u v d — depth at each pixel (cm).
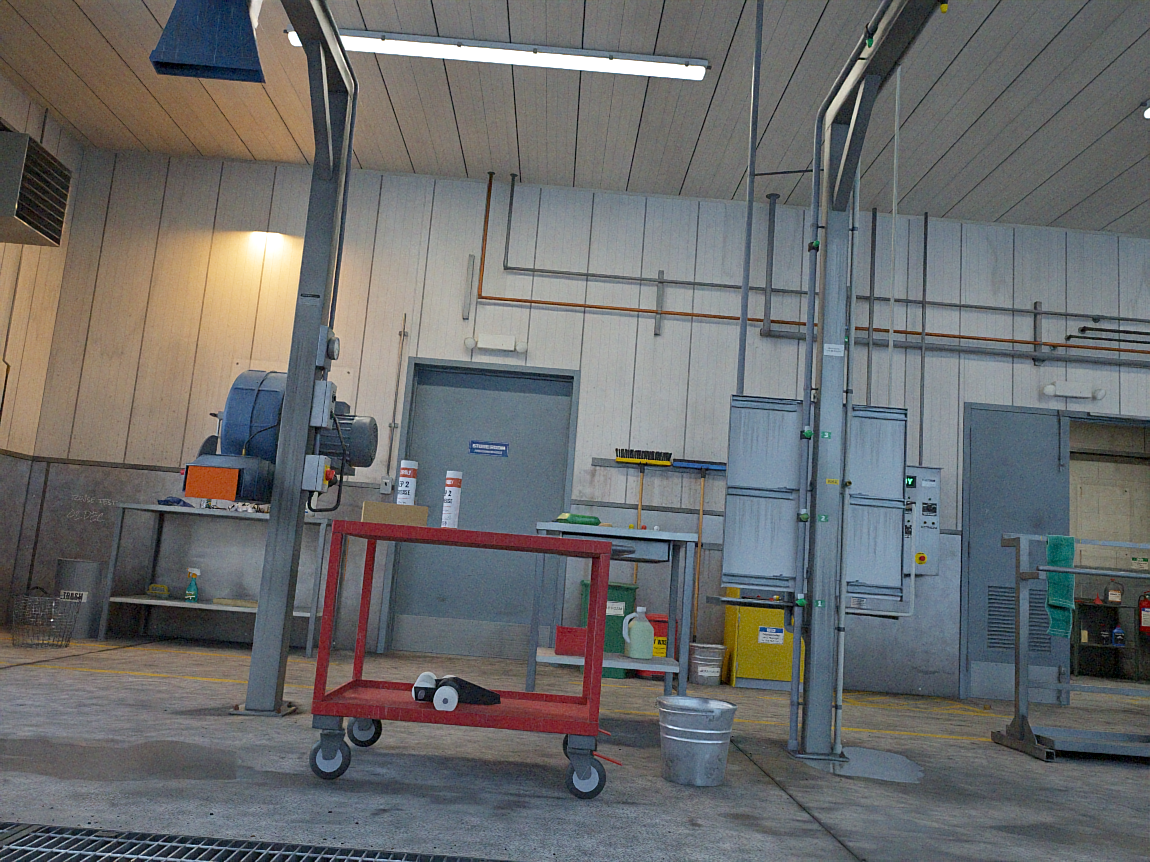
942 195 688.5
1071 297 721.6
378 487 688.0
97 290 705.4
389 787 275.2
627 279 709.6
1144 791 365.3
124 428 690.5
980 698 687.0
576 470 693.3
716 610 680.4
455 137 657.4
